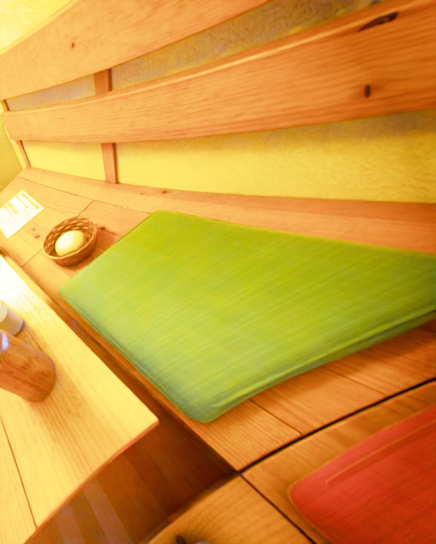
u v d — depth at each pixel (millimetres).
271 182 500
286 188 493
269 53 381
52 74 692
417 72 329
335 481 298
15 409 227
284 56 374
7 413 230
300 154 451
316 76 367
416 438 295
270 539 315
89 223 680
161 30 448
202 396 363
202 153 545
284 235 429
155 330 440
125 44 501
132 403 180
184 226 526
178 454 693
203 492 583
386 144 397
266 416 355
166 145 589
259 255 428
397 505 279
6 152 1297
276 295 390
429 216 404
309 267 391
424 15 311
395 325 336
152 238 548
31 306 291
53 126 822
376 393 335
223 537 328
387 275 357
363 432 325
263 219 494
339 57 350
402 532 273
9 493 195
